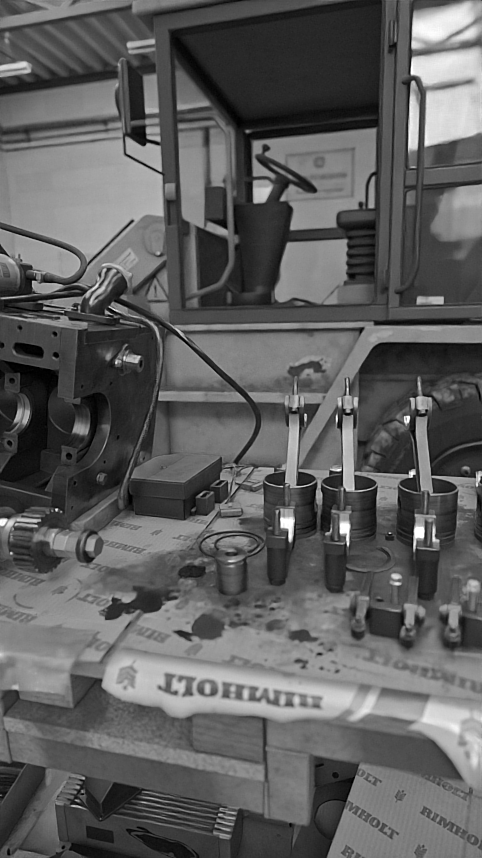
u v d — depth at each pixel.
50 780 1.292
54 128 7.566
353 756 0.527
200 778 0.580
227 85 2.847
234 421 2.519
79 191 7.739
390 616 0.589
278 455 2.500
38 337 0.777
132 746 0.590
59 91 7.504
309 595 0.689
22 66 5.129
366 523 0.828
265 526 0.884
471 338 1.981
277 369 2.415
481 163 1.974
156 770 0.593
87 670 0.583
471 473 2.237
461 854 0.810
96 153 7.559
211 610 0.660
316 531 0.885
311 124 3.338
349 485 0.863
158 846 1.069
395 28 1.970
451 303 2.101
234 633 0.611
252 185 3.515
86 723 0.616
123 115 1.977
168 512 0.958
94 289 0.928
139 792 1.127
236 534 0.878
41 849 1.123
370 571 0.663
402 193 2.059
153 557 0.806
